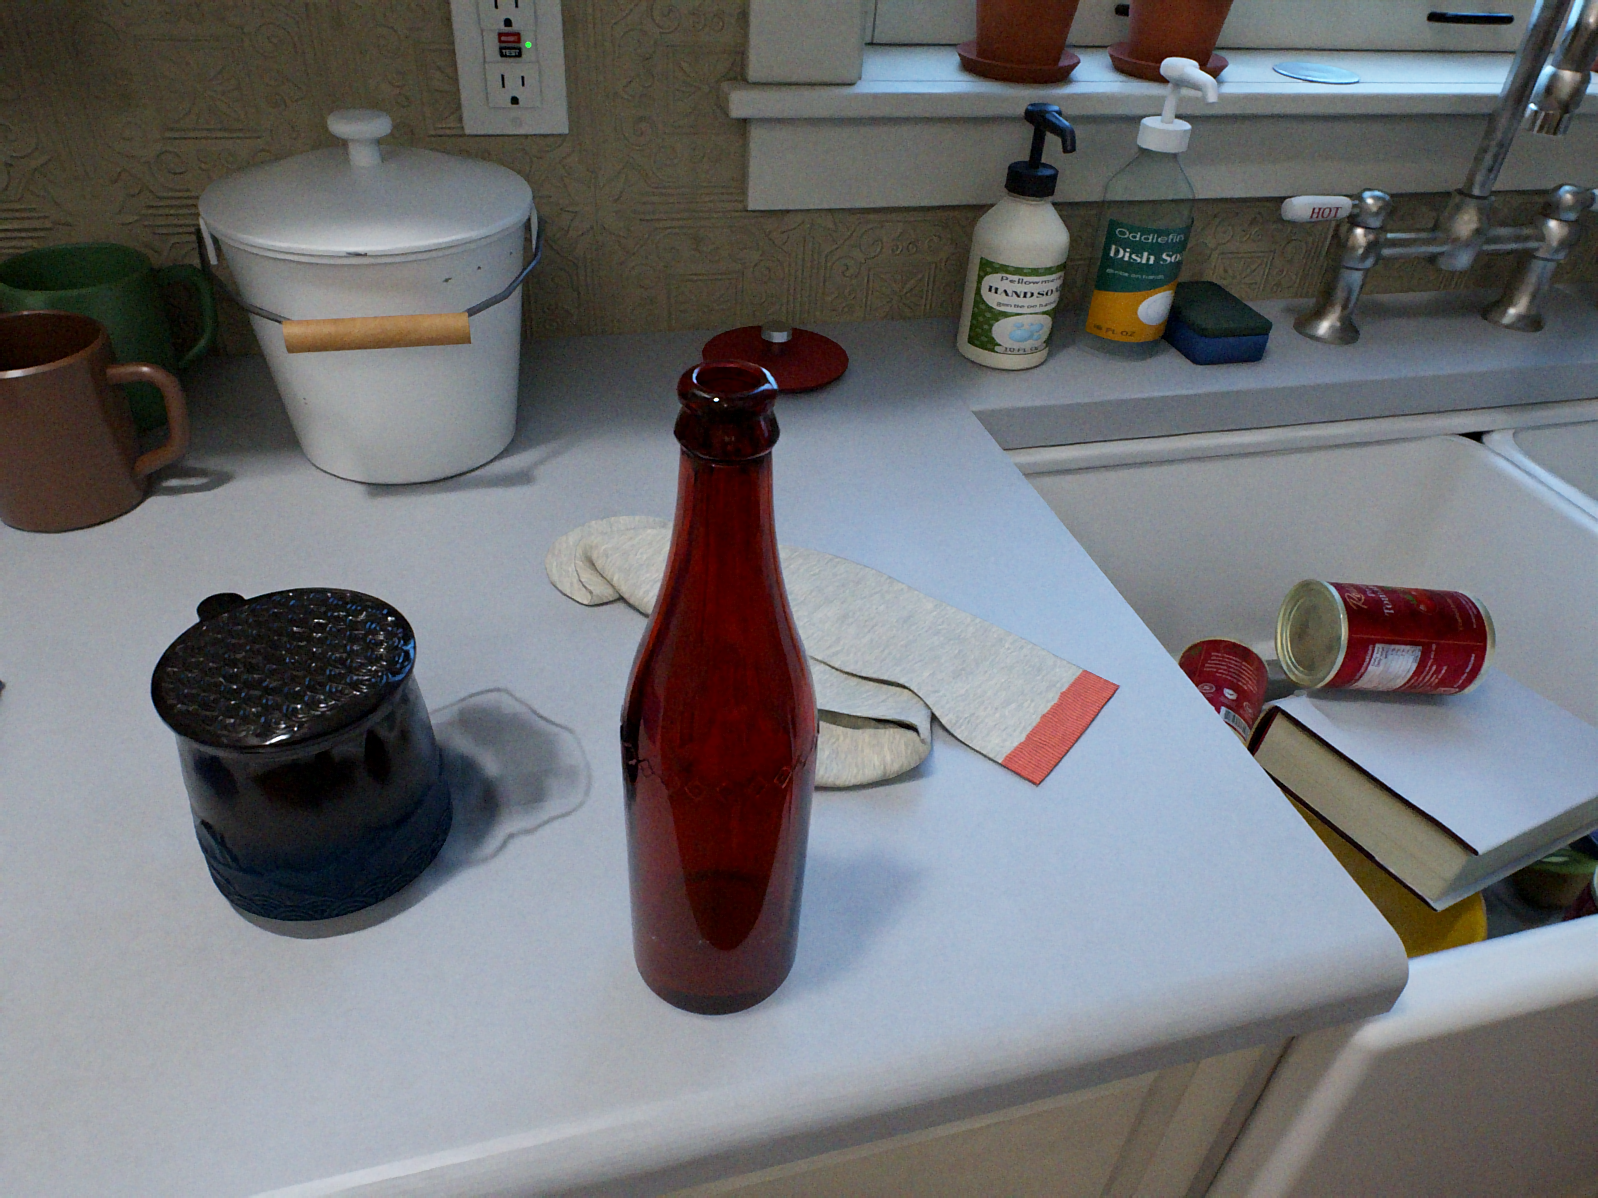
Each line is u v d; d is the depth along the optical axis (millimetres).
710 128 806
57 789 477
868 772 502
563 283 843
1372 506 979
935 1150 469
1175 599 980
